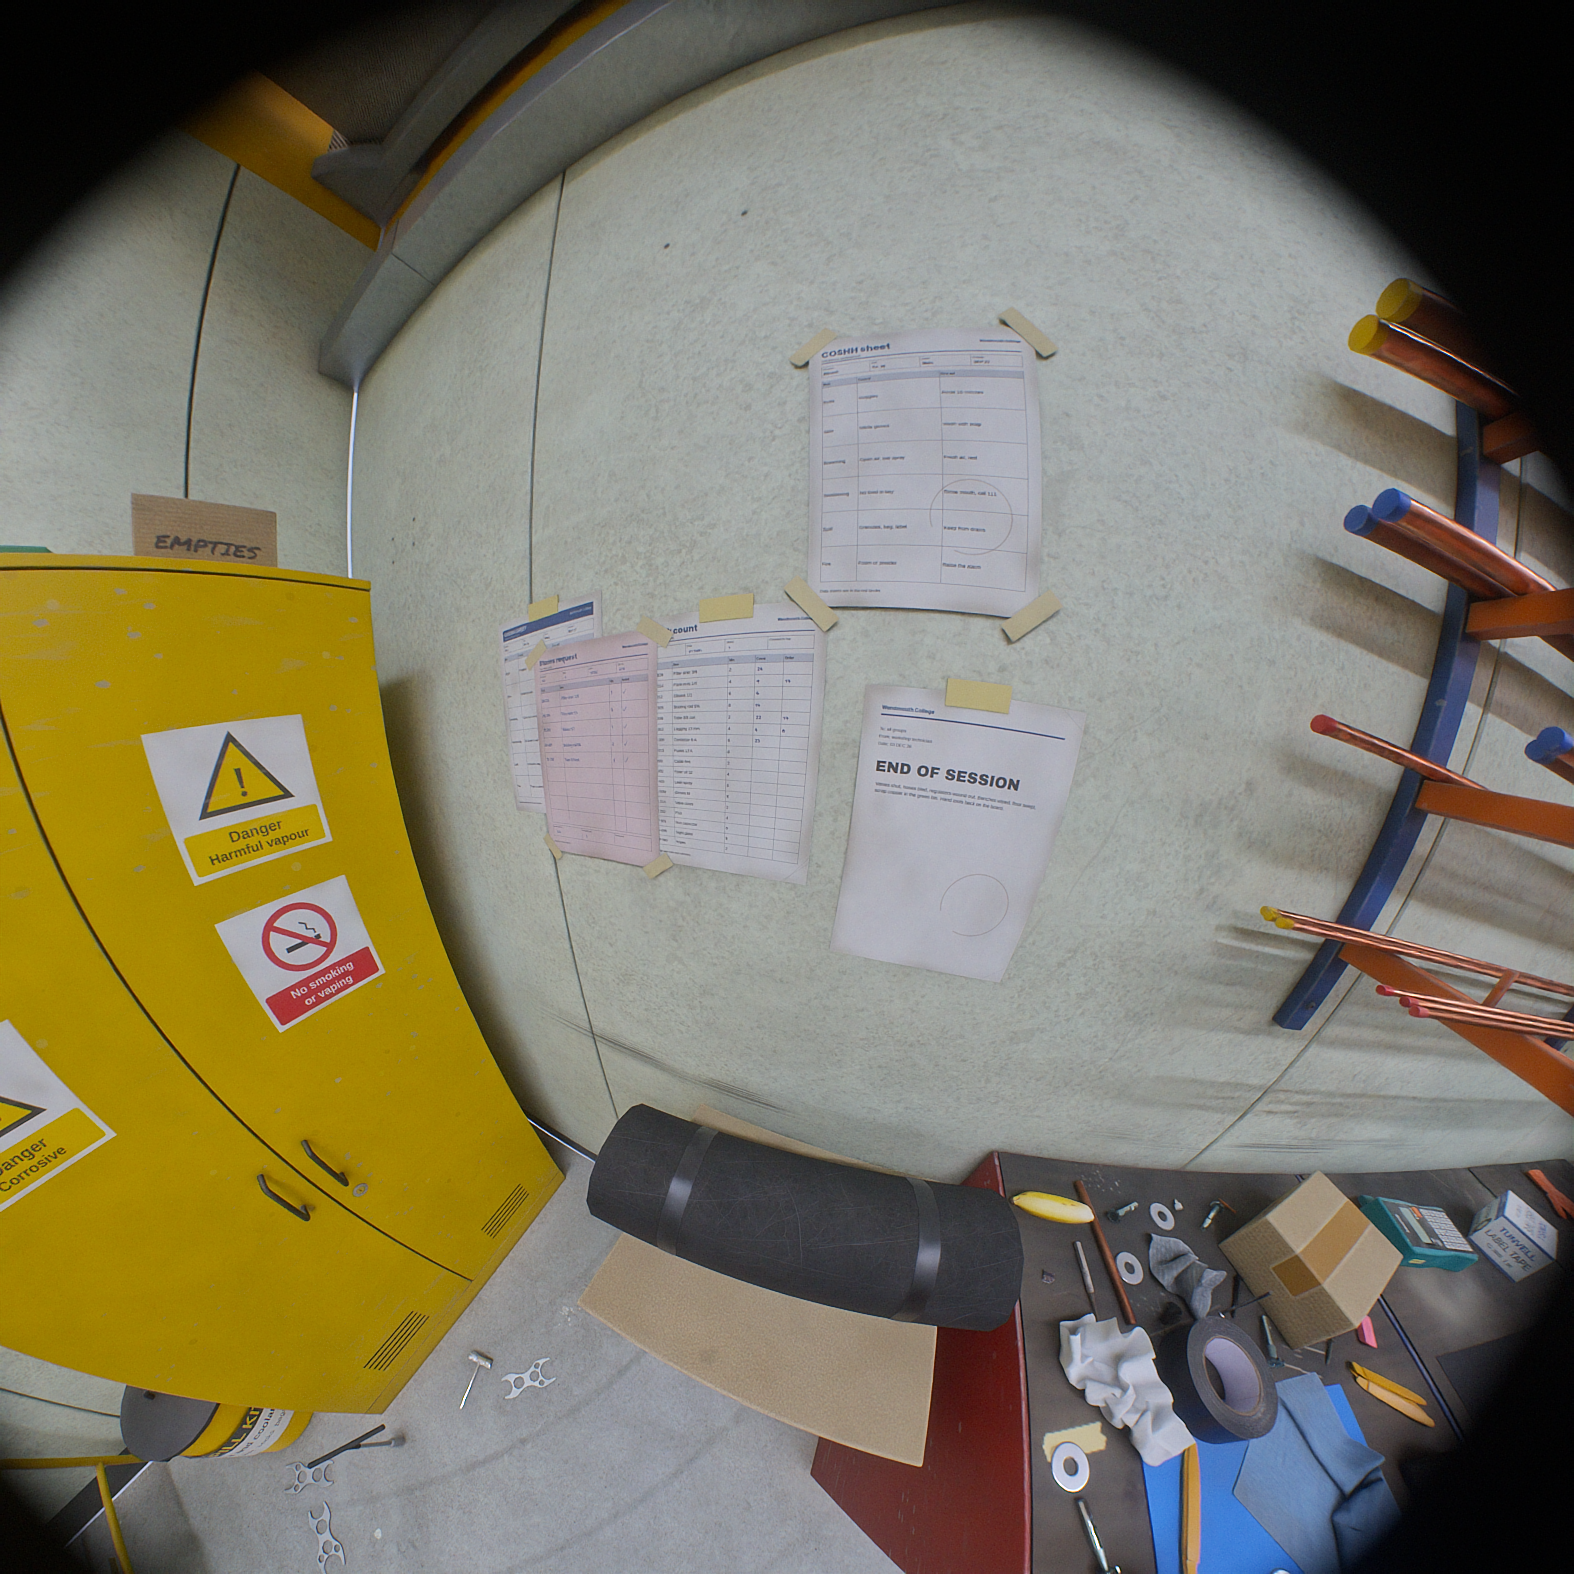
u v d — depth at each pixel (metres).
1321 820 0.125
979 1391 0.182
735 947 0.462
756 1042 0.516
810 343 0.160
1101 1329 0.146
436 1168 0.592
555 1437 0.364
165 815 0.193
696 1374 0.220
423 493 0.370
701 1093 0.632
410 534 0.413
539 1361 0.525
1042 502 0.166
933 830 0.314
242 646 0.230
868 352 0.151
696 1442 0.391
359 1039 0.459
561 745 0.448
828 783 0.341
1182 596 0.143
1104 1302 0.185
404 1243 0.485
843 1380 0.207
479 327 0.211
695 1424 0.430
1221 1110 0.239
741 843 0.401
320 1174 0.360
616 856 0.480
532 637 0.402
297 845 0.354
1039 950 0.307
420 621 0.476
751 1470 0.332
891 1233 0.262
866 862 0.352
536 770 0.484
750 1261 0.271
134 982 0.164
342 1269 0.348
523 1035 0.873
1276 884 0.165
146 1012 0.176
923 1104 0.440
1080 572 0.177
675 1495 0.278
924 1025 0.395
